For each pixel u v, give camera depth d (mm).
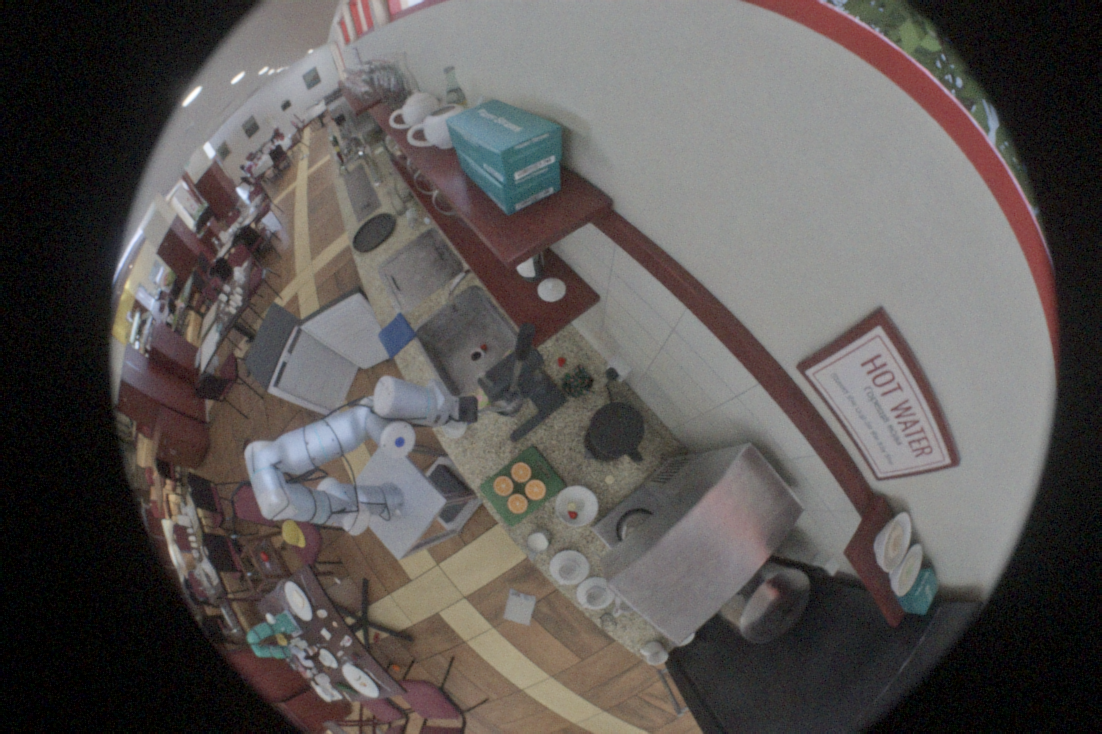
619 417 800
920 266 159
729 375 570
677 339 656
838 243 243
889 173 141
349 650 674
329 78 4604
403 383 640
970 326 116
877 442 294
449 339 1493
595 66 322
